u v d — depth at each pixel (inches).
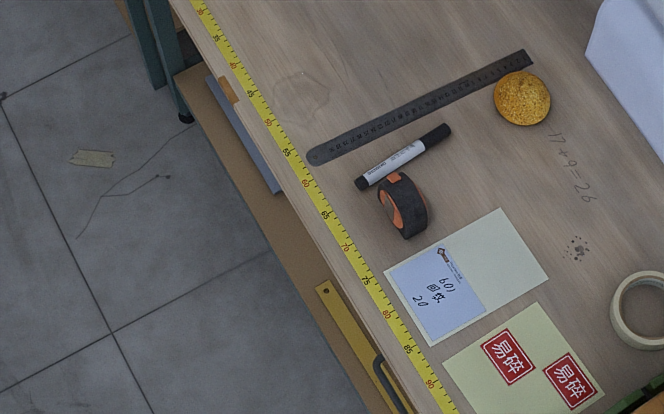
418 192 53.62
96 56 96.74
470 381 52.33
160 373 85.19
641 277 53.29
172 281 88.24
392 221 54.98
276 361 85.47
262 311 87.12
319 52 59.70
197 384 84.81
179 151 92.83
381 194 54.61
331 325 78.33
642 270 54.44
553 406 51.75
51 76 96.02
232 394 84.47
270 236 81.10
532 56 59.43
